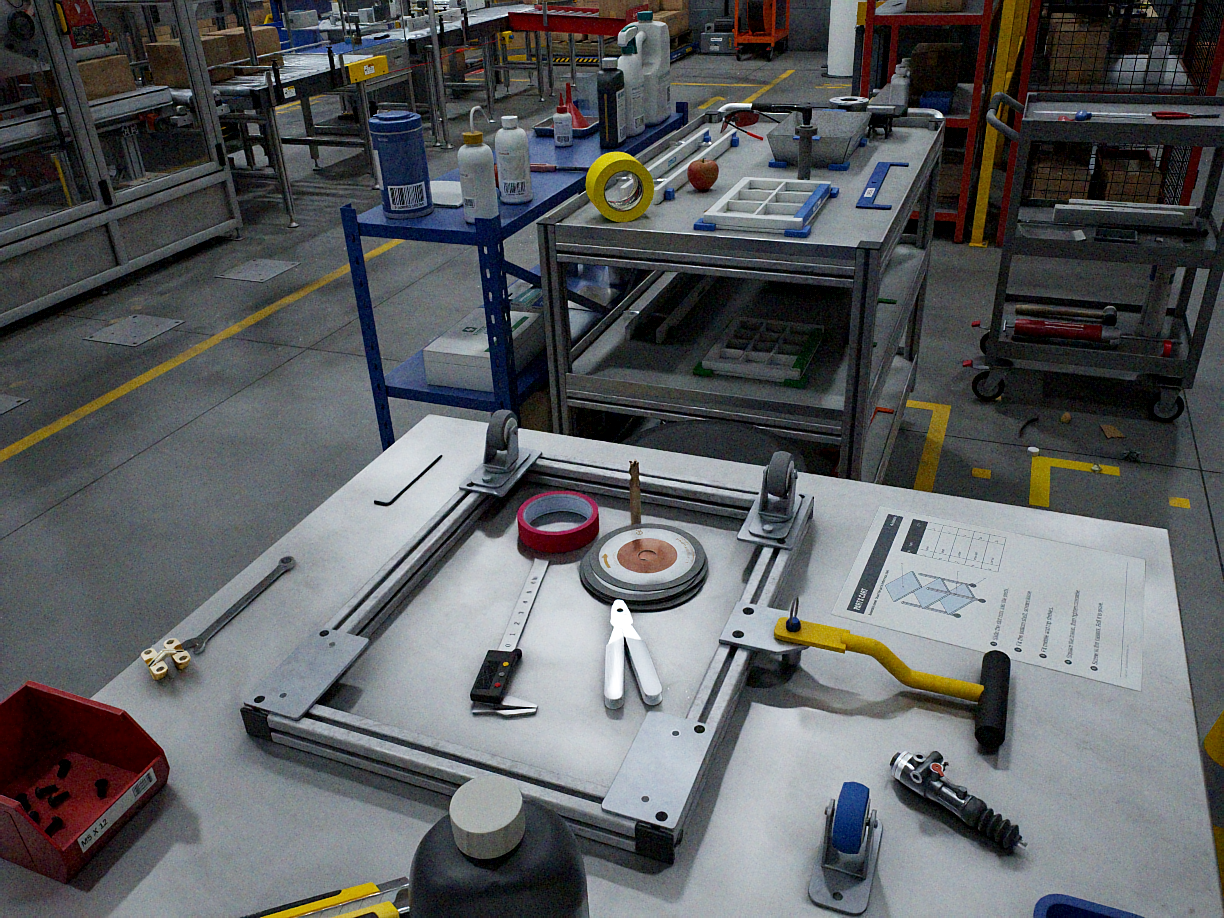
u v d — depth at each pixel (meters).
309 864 0.757
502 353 2.100
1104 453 2.883
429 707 0.900
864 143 2.479
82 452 3.159
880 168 2.274
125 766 0.844
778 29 10.108
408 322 4.025
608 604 1.020
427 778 0.811
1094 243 2.833
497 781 0.543
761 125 2.767
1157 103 2.988
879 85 6.211
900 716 0.866
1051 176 4.386
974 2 4.552
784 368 2.051
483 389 2.218
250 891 0.739
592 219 2.030
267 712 0.861
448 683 0.927
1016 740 0.836
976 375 3.187
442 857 0.535
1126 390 3.227
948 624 0.969
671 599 1.018
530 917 0.538
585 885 0.556
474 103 8.360
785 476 1.056
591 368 2.159
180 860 0.766
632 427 2.637
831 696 0.891
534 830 0.547
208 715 0.903
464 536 1.141
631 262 1.903
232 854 0.768
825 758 0.828
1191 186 4.127
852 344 1.813
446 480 1.253
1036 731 0.844
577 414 2.514
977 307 3.906
